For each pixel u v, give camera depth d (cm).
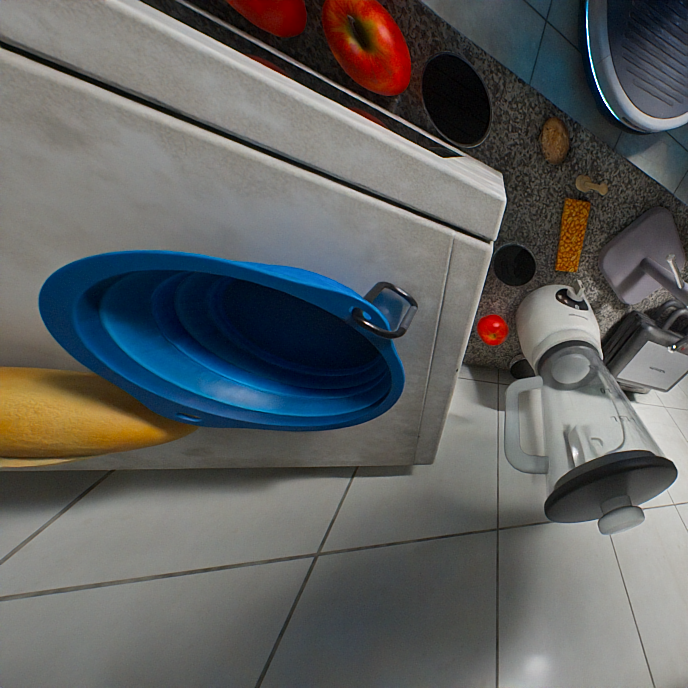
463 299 17.6
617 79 71.5
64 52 8.5
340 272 14.7
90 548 20.6
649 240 43.5
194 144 10.3
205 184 11.1
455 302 17.6
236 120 10.3
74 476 22.8
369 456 27.4
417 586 27.1
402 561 28.1
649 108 77.7
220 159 10.7
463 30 74.7
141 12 8.5
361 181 12.4
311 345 17.0
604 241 43.8
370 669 22.0
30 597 18.2
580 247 42.1
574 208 37.8
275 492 27.8
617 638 31.3
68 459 13.8
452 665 24.1
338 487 30.5
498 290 45.4
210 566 22.4
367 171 12.2
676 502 53.1
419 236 14.4
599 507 24.6
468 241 15.2
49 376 13.1
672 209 42.8
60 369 14.7
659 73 72.8
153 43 8.7
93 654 17.7
